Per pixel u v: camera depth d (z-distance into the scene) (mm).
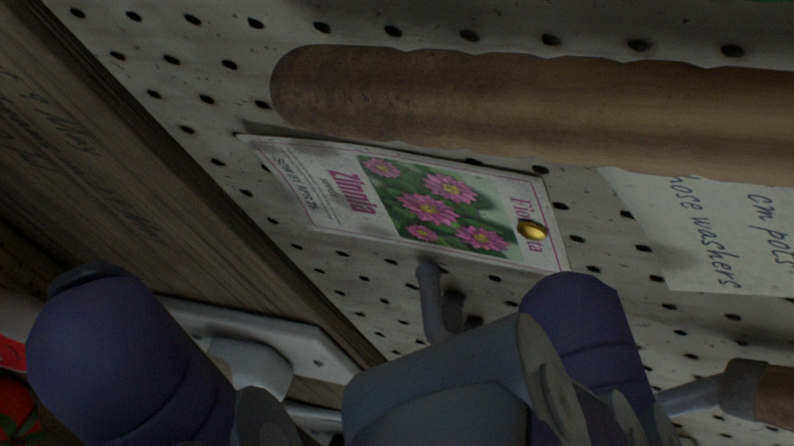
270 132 455
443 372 128
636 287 470
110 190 541
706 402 476
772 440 580
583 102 306
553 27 330
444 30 350
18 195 596
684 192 385
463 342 130
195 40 409
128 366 149
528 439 116
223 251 567
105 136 485
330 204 496
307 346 630
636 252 442
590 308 198
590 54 336
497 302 537
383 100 336
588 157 312
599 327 197
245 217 550
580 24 325
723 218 394
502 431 115
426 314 507
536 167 417
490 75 320
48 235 642
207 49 412
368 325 633
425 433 117
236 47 403
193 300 661
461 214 461
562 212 432
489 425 115
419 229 488
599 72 308
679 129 295
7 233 641
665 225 412
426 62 332
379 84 336
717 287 437
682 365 530
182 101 457
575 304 198
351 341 649
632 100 300
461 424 116
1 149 543
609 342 197
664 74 300
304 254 566
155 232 576
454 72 327
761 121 285
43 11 428
